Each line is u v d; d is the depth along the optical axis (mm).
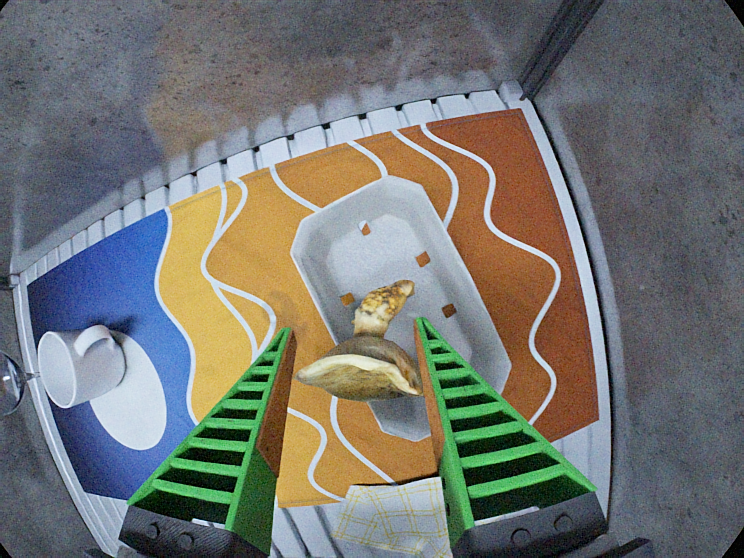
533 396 289
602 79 186
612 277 261
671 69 113
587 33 173
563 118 264
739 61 57
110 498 312
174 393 309
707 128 105
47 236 291
